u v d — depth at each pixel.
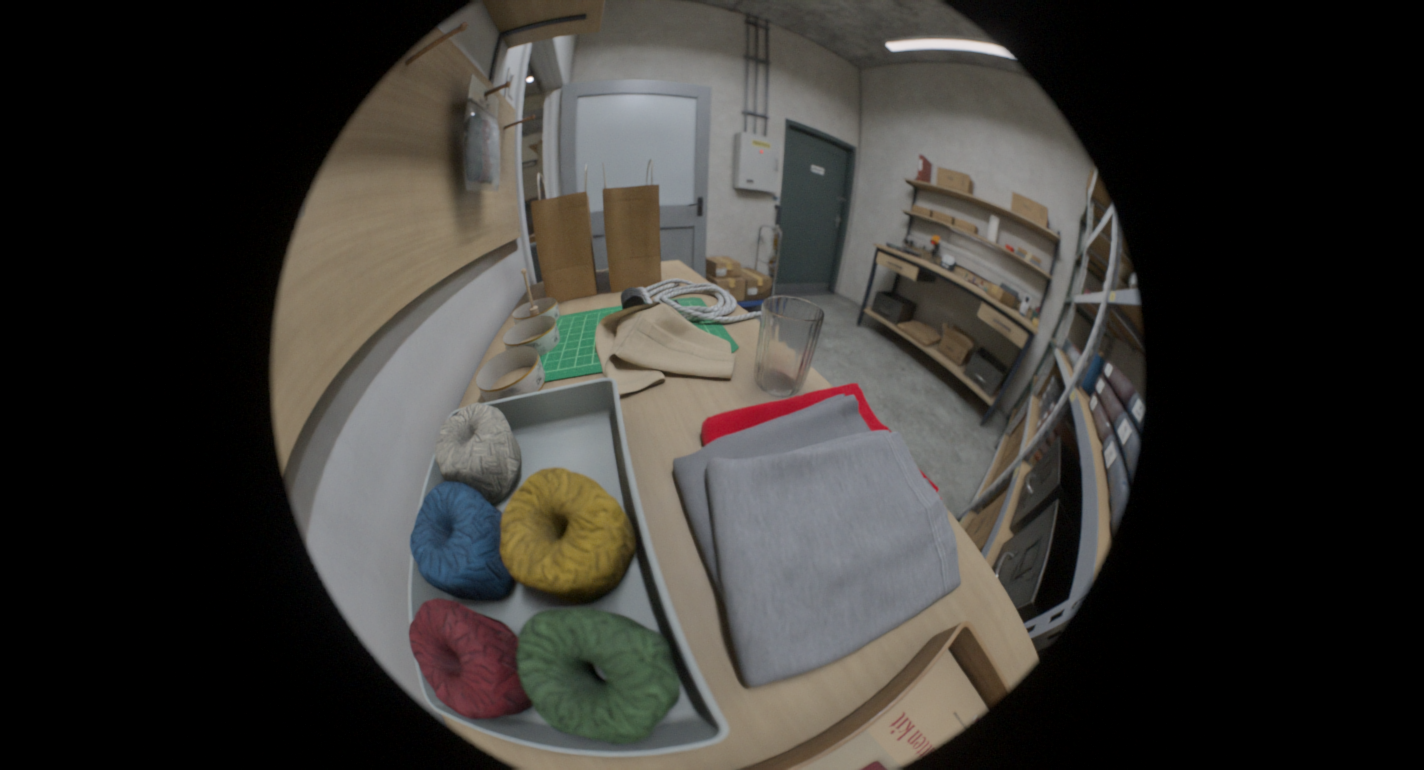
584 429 0.240
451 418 0.159
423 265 0.163
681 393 0.295
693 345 0.352
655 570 0.111
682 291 0.542
